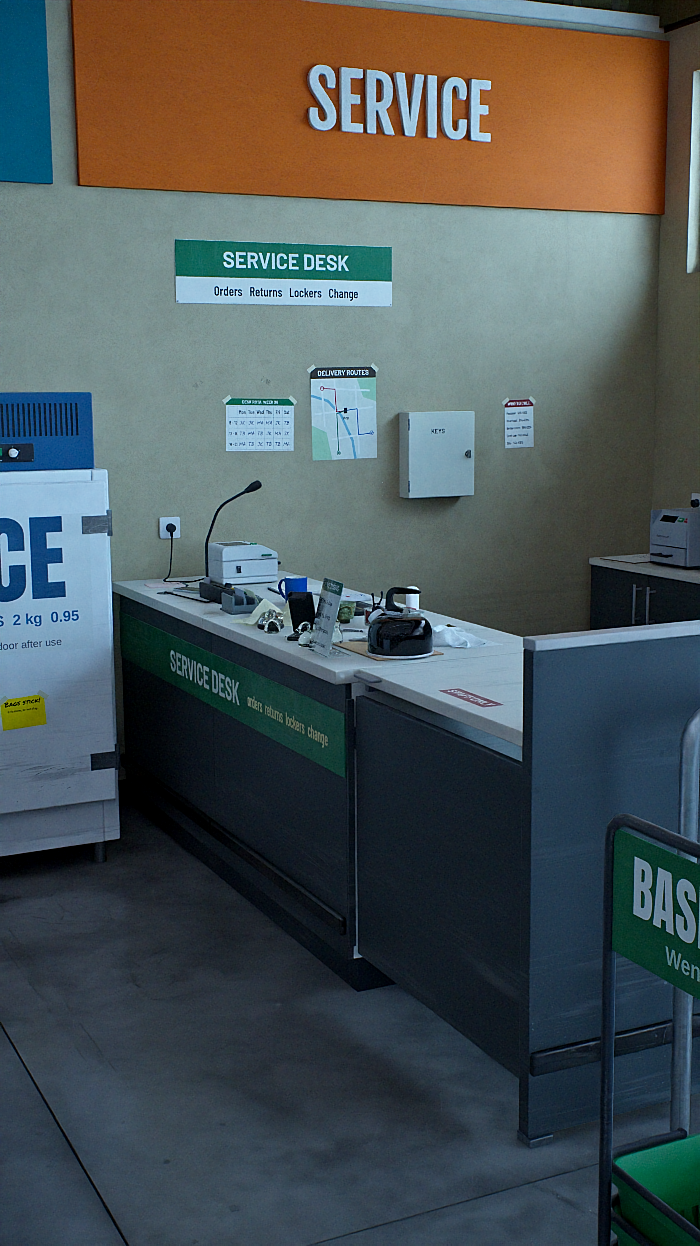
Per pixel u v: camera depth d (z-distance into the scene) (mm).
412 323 6181
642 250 6628
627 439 6740
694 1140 1886
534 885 3164
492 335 6356
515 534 6551
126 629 5712
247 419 5920
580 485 6665
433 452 6212
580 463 6648
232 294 5815
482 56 6112
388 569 6298
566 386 6557
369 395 6140
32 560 4852
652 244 6647
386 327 6131
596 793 3201
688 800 3088
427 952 3673
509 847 3273
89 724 5019
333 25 5812
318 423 6057
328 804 4096
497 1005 3377
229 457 5911
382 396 6169
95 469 4979
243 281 5828
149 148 5564
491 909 3367
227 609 4942
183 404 5796
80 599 4942
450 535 6407
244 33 5661
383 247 6069
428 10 6011
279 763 4401
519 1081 3267
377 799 3865
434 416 6190
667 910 1625
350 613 4680
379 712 3813
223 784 4860
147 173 5574
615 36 6374
